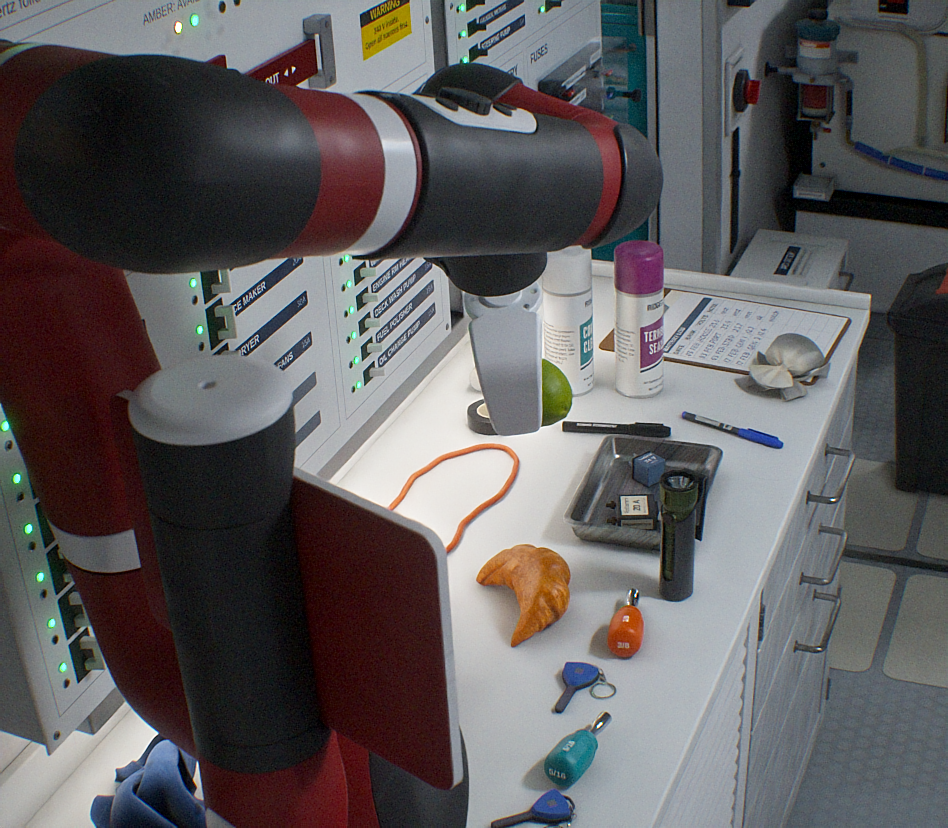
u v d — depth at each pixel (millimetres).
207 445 702
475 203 822
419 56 1576
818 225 4101
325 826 835
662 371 1980
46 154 684
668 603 1572
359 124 753
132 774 1337
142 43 1114
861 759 2548
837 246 3774
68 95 686
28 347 842
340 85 1423
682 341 2109
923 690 2699
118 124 662
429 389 2034
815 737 2505
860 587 3004
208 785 823
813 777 2520
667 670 1473
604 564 1644
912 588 2985
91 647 1153
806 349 1962
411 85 1569
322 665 791
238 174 682
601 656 1500
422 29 1573
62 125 678
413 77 1570
